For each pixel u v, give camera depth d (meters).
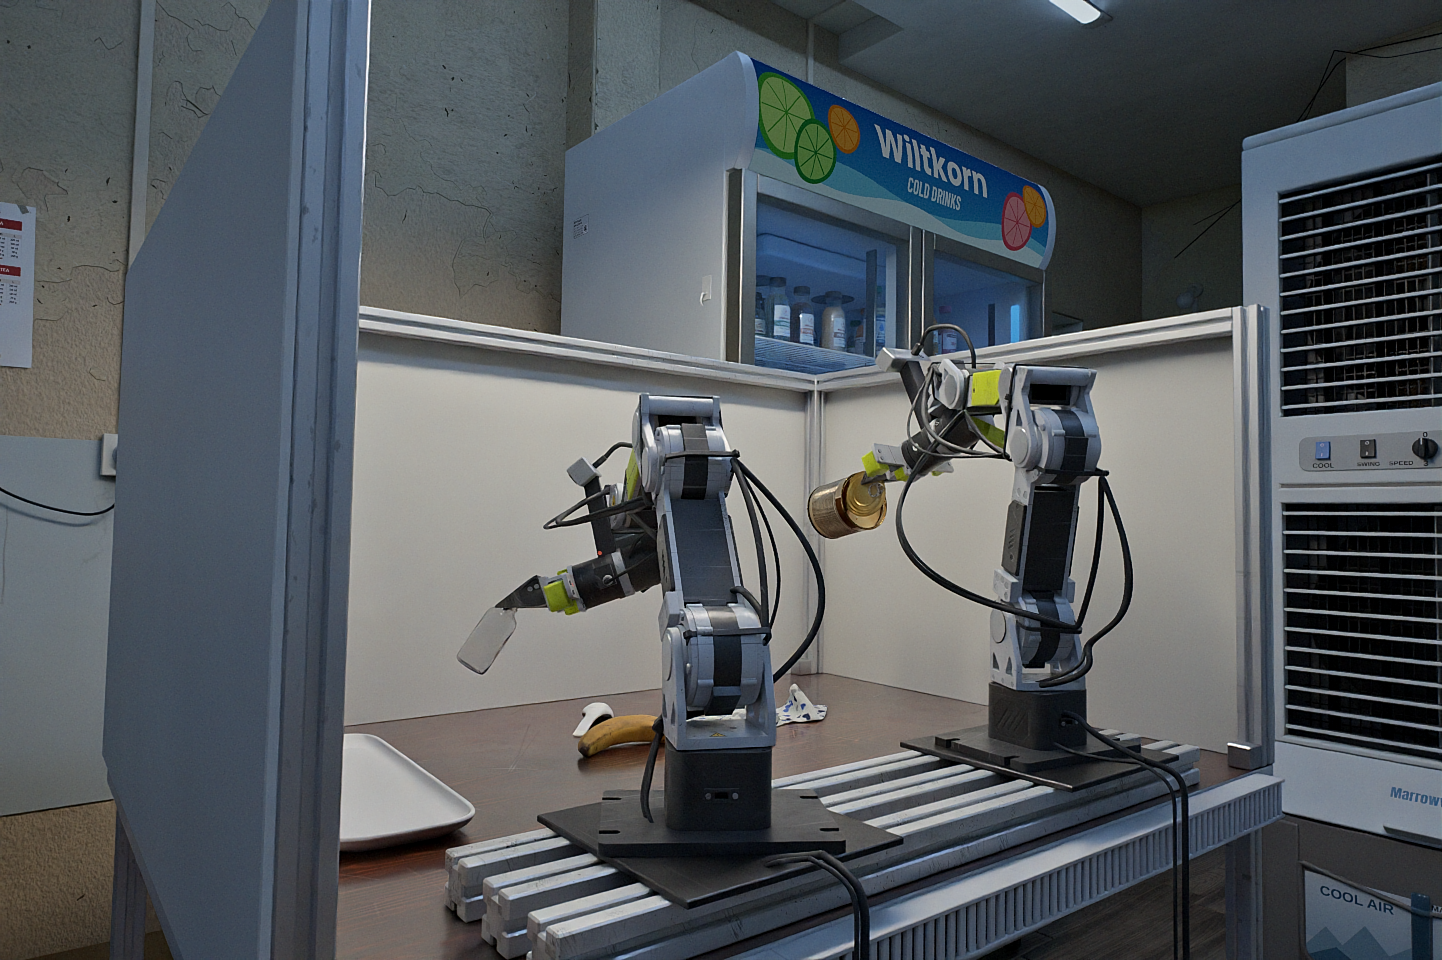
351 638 1.237
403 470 1.286
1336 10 2.901
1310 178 1.882
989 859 0.783
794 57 3.149
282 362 0.443
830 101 1.990
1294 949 1.758
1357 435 1.795
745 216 1.816
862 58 3.255
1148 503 1.255
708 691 0.699
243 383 0.513
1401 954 1.634
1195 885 2.917
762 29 3.056
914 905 0.693
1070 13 2.906
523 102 2.484
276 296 0.458
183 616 0.642
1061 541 0.974
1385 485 1.762
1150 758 0.950
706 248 1.889
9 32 1.781
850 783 0.877
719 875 0.617
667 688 0.723
